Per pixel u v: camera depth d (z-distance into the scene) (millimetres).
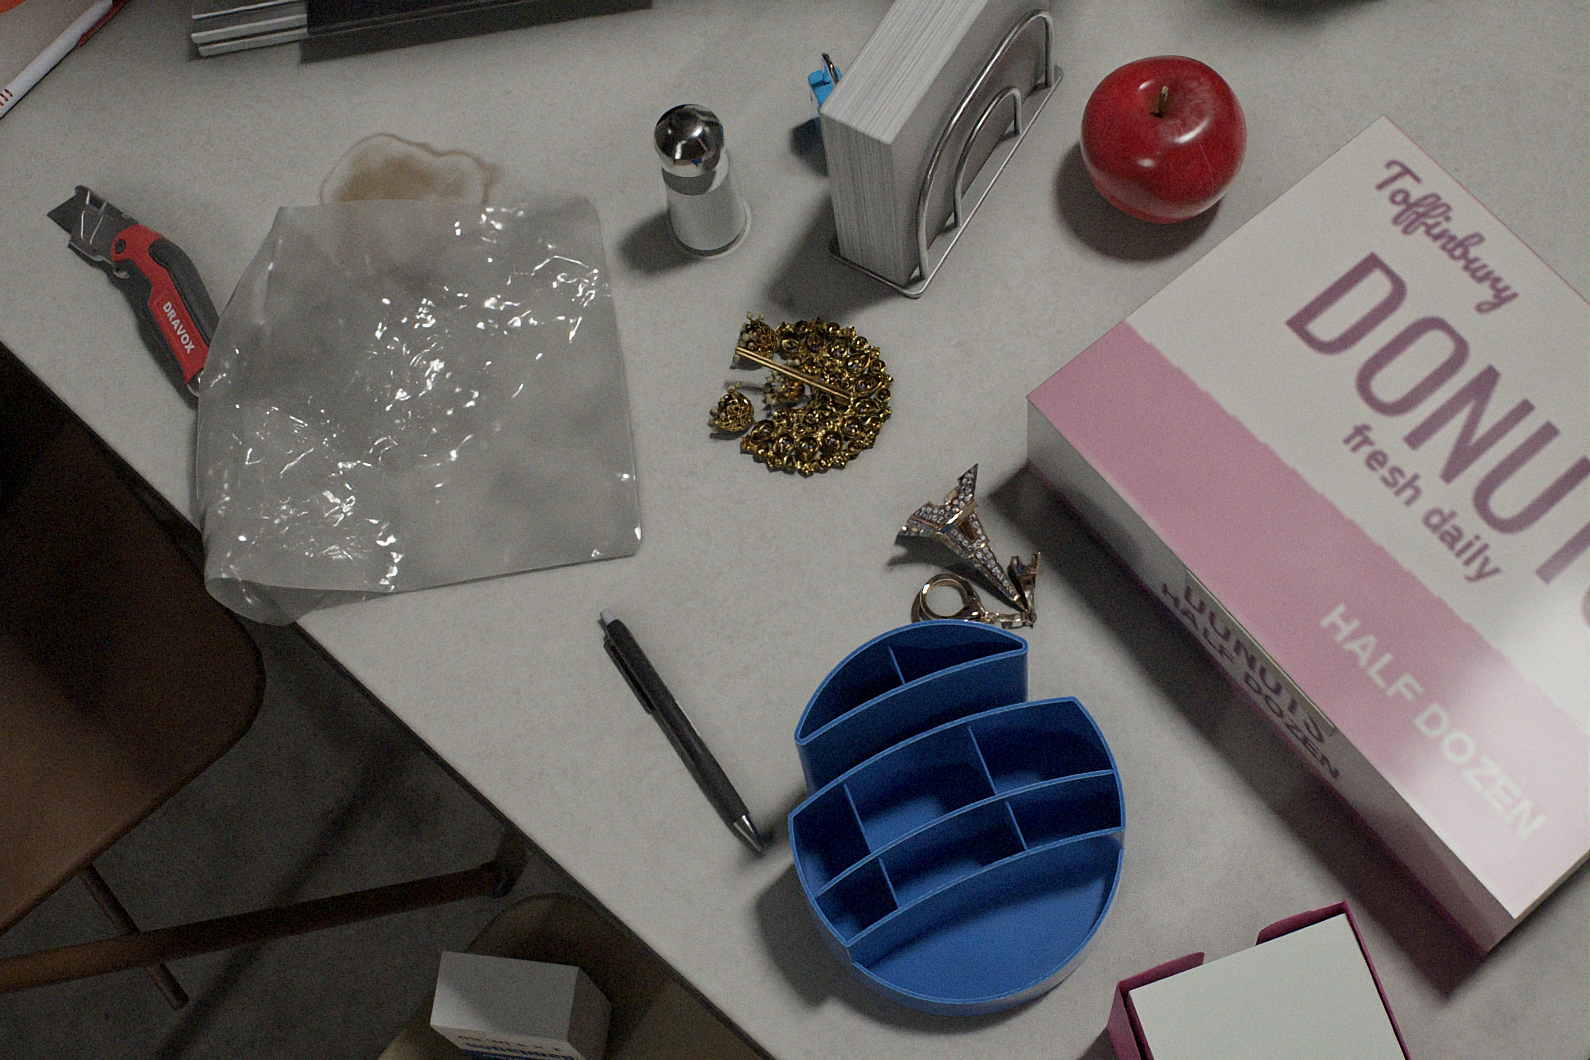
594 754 968
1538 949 890
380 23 1113
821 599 986
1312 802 926
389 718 1010
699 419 1028
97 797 1289
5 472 1385
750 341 1038
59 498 1373
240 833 1753
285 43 1142
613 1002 1210
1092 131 1006
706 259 1062
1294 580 891
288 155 1113
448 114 1112
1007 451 1005
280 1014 1690
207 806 1765
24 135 1137
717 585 994
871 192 974
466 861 1725
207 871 1743
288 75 1133
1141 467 918
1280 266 949
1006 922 910
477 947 1230
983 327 1032
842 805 909
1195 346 937
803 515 1003
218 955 1714
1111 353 940
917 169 975
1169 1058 805
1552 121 1046
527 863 1720
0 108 1137
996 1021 903
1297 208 959
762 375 1034
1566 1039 874
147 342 1077
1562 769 848
